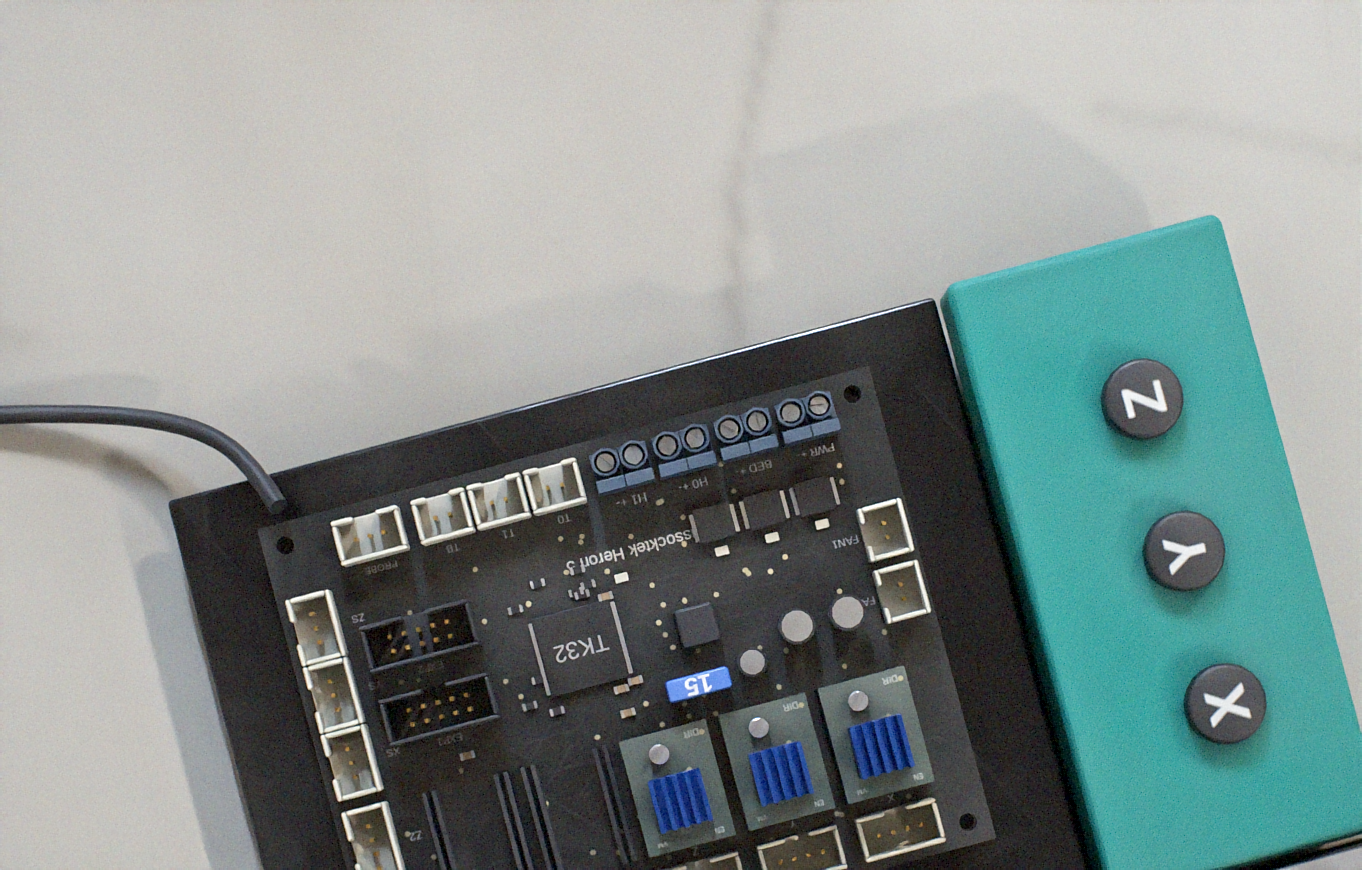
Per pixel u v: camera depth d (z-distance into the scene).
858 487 0.706
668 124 0.728
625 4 0.730
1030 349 0.696
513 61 0.729
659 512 0.706
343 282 0.727
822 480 0.704
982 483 0.714
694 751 0.690
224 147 0.728
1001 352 0.696
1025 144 0.728
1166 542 0.689
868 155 0.728
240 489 0.713
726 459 0.697
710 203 0.727
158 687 0.722
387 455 0.714
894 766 0.689
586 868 0.702
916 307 0.715
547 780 0.703
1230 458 0.695
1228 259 0.697
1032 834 0.710
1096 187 0.728
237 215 0.727
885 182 0.728
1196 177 0.728
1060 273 0.697
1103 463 0.695
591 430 0.714
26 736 0.721
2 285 0.726
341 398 0.725
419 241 0.727
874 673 0.704
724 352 0.715
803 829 0.702
